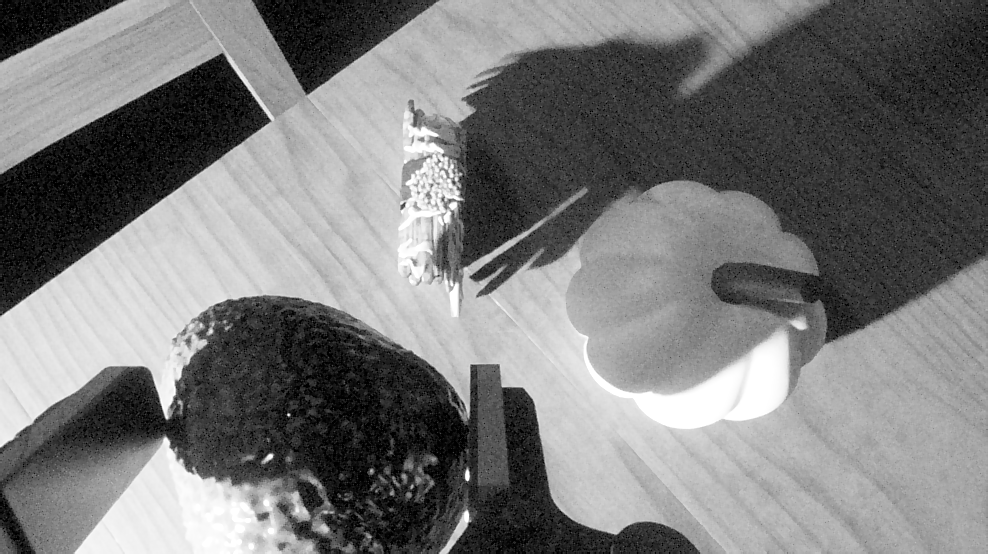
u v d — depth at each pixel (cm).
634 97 24.2
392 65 24.1
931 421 21.1
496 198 22.7
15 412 19.8
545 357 21.1
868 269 22.6
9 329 20.5
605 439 20.4
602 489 19.9
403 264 19.1
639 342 16.1
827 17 25.8
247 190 22.3
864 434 20.8
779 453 20.5
